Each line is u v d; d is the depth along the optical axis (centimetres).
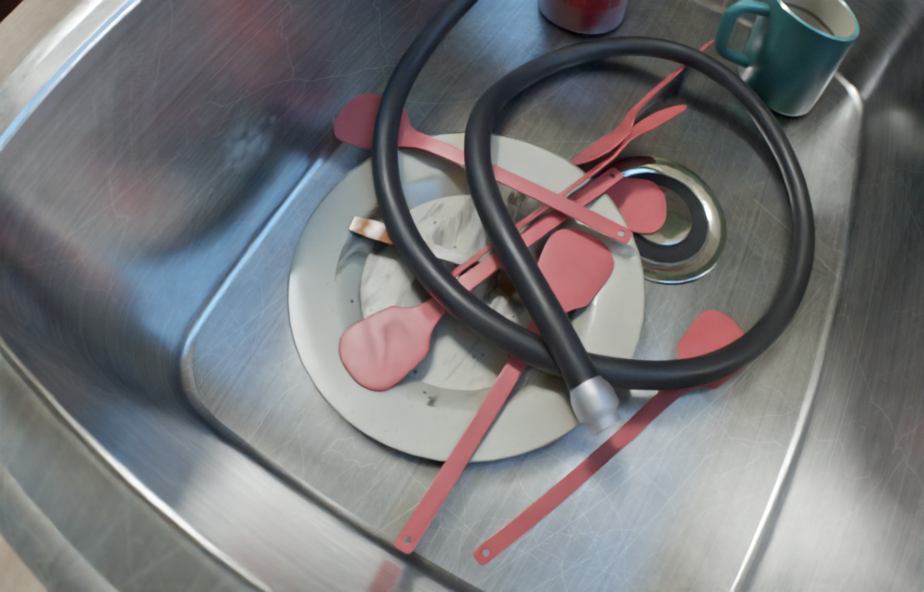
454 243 36.6
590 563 29.6
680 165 39.0
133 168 25.6
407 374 33.4
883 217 32.1
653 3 46.4
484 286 35.4
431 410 31.6
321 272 34.8
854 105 42.1
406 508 31.1
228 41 27.1
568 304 33.6
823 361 33.1
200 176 30.3
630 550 29.8
